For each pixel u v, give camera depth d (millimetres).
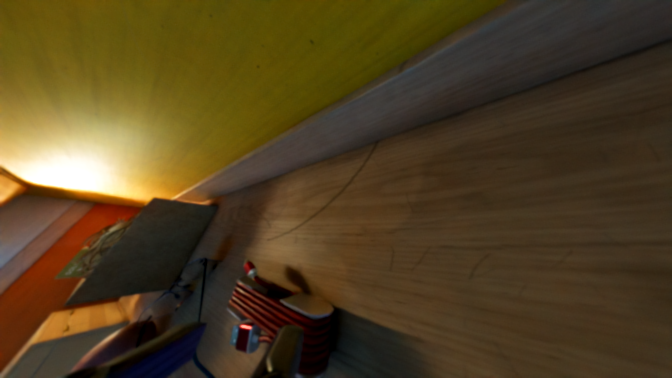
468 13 77
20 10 79
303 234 147
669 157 58
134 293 226
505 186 81
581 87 83
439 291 75
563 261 60
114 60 101
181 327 69
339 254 115
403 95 103
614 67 80
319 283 113
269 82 113
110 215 571
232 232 237
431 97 104
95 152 216
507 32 71
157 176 298
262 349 112
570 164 72
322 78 109
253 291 121
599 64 84
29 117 153
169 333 66
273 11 78
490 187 84
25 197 464
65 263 479
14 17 82
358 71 104
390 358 73
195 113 143
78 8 78
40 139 189
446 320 69
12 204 447
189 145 194
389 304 84
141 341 187
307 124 133
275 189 227
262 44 91
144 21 82
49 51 97
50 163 254
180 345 63
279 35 87
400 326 77
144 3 76
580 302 54
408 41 88
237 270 179
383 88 99
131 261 232
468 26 75
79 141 191
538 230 67
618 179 62
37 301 433
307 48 92
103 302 508
